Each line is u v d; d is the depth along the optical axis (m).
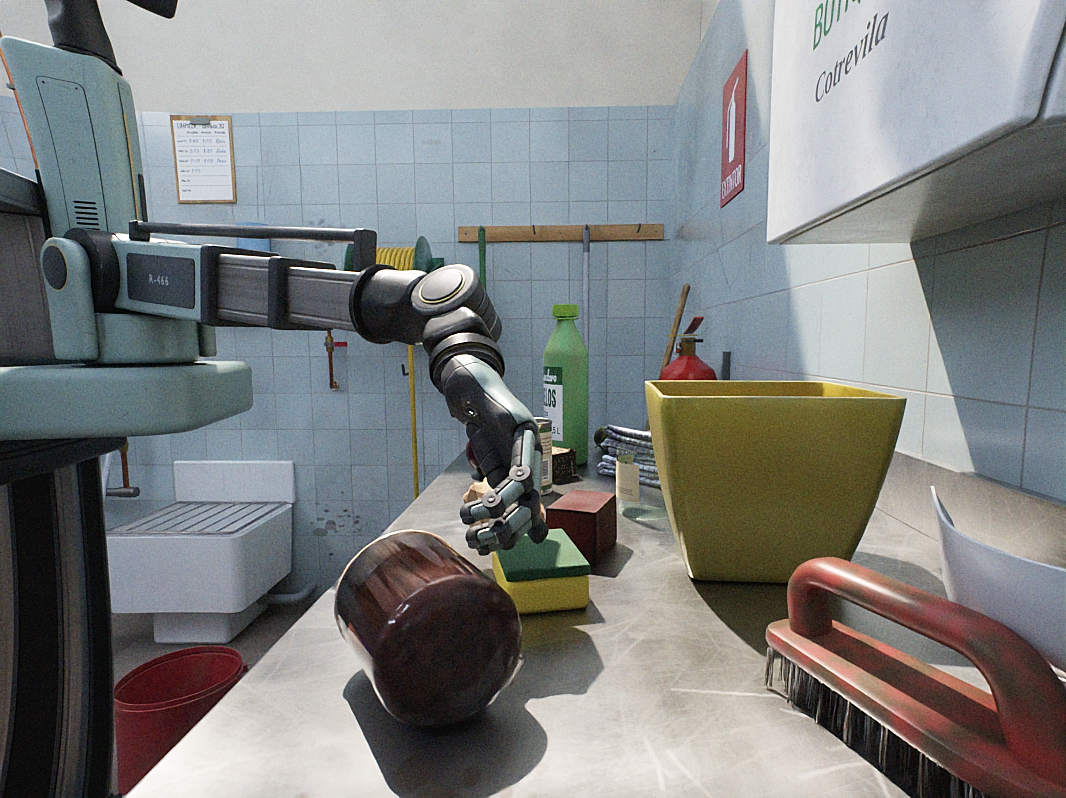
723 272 1.593
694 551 0.527
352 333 2.504
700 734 0.331
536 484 0.448
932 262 0.675
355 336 2.505
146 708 1.487
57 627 1.061
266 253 0.784
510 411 0.463
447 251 2.455
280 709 0.356
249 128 2.428
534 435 0.465
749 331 1.363
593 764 0.308
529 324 2.476
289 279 0.679
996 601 0.283
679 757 0.313
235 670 1.730
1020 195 0.492
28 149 2.467
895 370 0.752
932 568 0.568
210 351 0.957
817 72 0.575
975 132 0.355
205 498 2.579
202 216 2.472
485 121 2.395
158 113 2.433
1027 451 0.538
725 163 1.560
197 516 2.574
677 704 0.359
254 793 0.292
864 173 0.483
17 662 1.058
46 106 0.975
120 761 1.536
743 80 1.396
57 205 0.990
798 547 0.518
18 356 1.013
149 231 0.861
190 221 2.475
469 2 2.357
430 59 2.384
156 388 0.808
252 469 2.558
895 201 0.499
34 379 0.779
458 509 0.773
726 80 1.561
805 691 0.358
